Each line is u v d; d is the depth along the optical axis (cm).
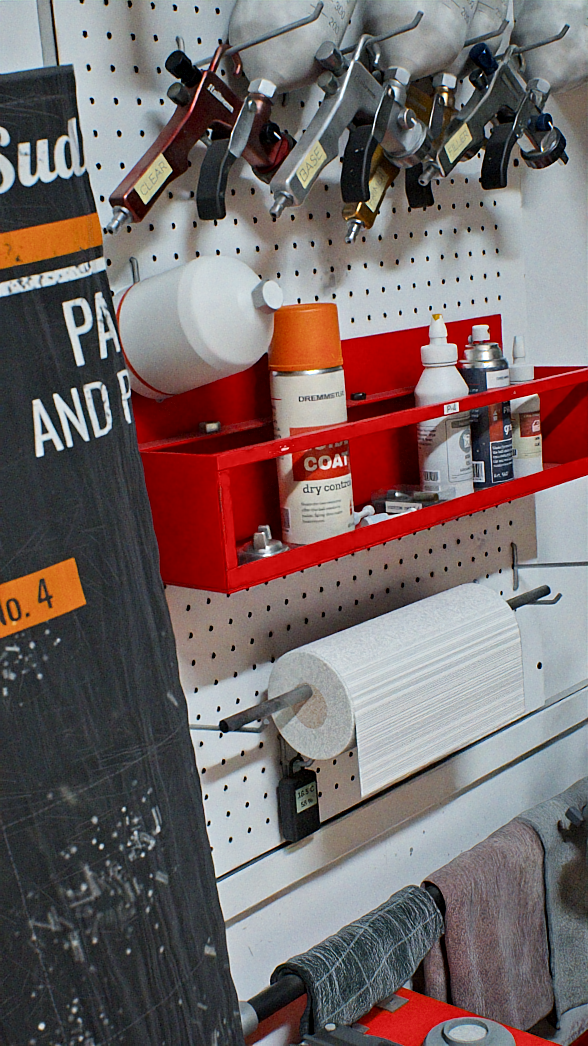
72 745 105.7
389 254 143.6
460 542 156.2
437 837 160.9
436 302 149.8
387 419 124.8
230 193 126.8
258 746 134.8
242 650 132.2
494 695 139.9
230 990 121.6
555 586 175.1
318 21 119.1
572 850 164.7
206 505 111.8
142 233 119.7
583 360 176.0
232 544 111.9
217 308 109.5
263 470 131.9
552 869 162.7
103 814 107.6
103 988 108.5
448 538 154.5
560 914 164.9
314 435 118.0
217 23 124.2
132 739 109.2
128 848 109.5
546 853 160.0
